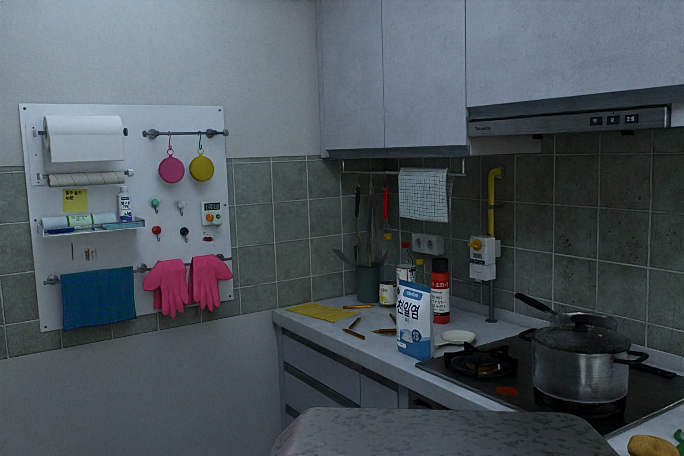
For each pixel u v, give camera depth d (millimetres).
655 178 1682
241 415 2425
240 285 2374
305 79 2450
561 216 1954
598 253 1856
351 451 1053
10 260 1930
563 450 1034
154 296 2161
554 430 1107
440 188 1975
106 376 2124
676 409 1429
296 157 2459
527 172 2052
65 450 2071
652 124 1332
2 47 1867
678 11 1260
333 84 2385
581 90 1467
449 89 1846
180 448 2296
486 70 1715
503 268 2183
